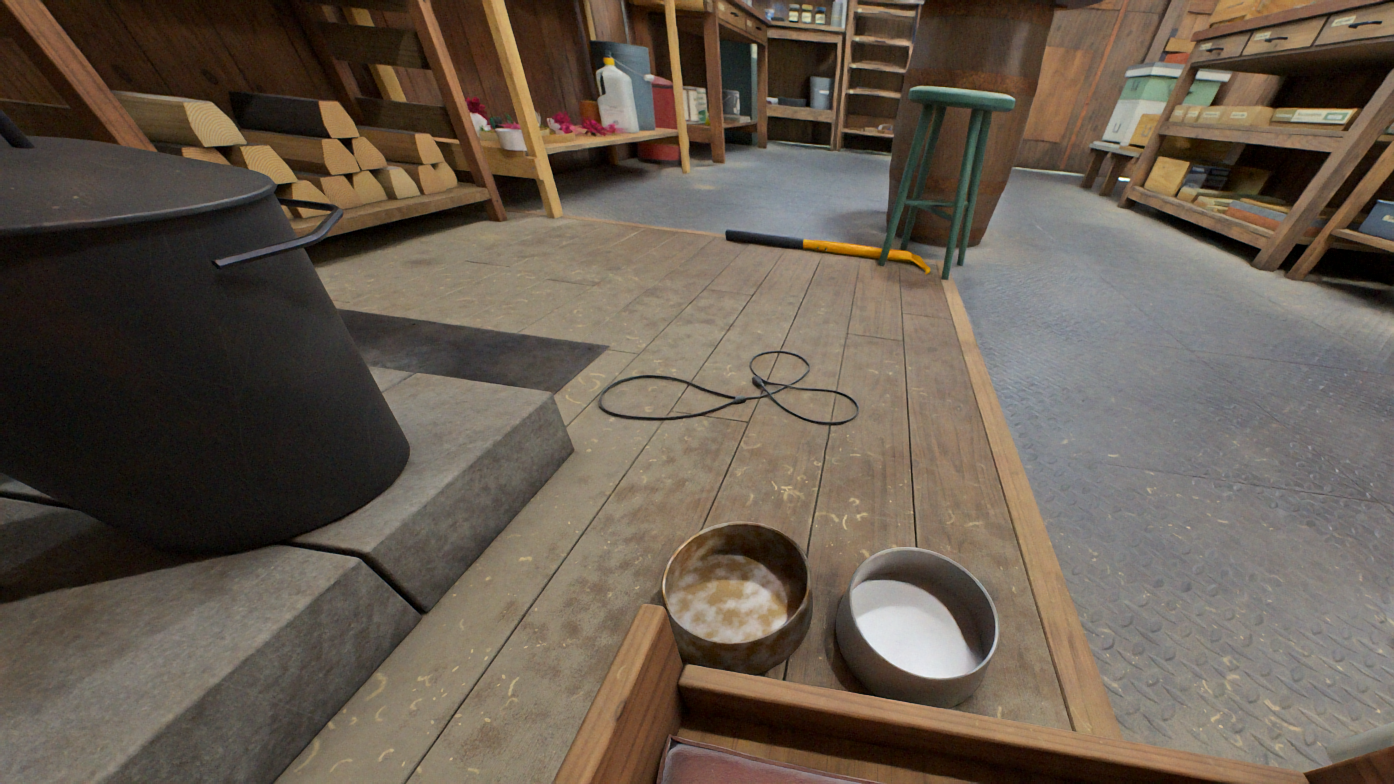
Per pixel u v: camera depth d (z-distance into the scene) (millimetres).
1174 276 1695
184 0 1025
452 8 1637
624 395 753
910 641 443
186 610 313
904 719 305
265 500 336
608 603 454
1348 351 1210
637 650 245
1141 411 856
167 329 259
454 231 1392
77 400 249
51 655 284
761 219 1874
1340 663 469
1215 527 618
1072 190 3623
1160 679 439
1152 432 800
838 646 438
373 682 379
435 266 1146
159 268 248
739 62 3906
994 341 1064
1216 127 2269
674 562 442
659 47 3101
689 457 642
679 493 584
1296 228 1783
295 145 1064
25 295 219
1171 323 1270
